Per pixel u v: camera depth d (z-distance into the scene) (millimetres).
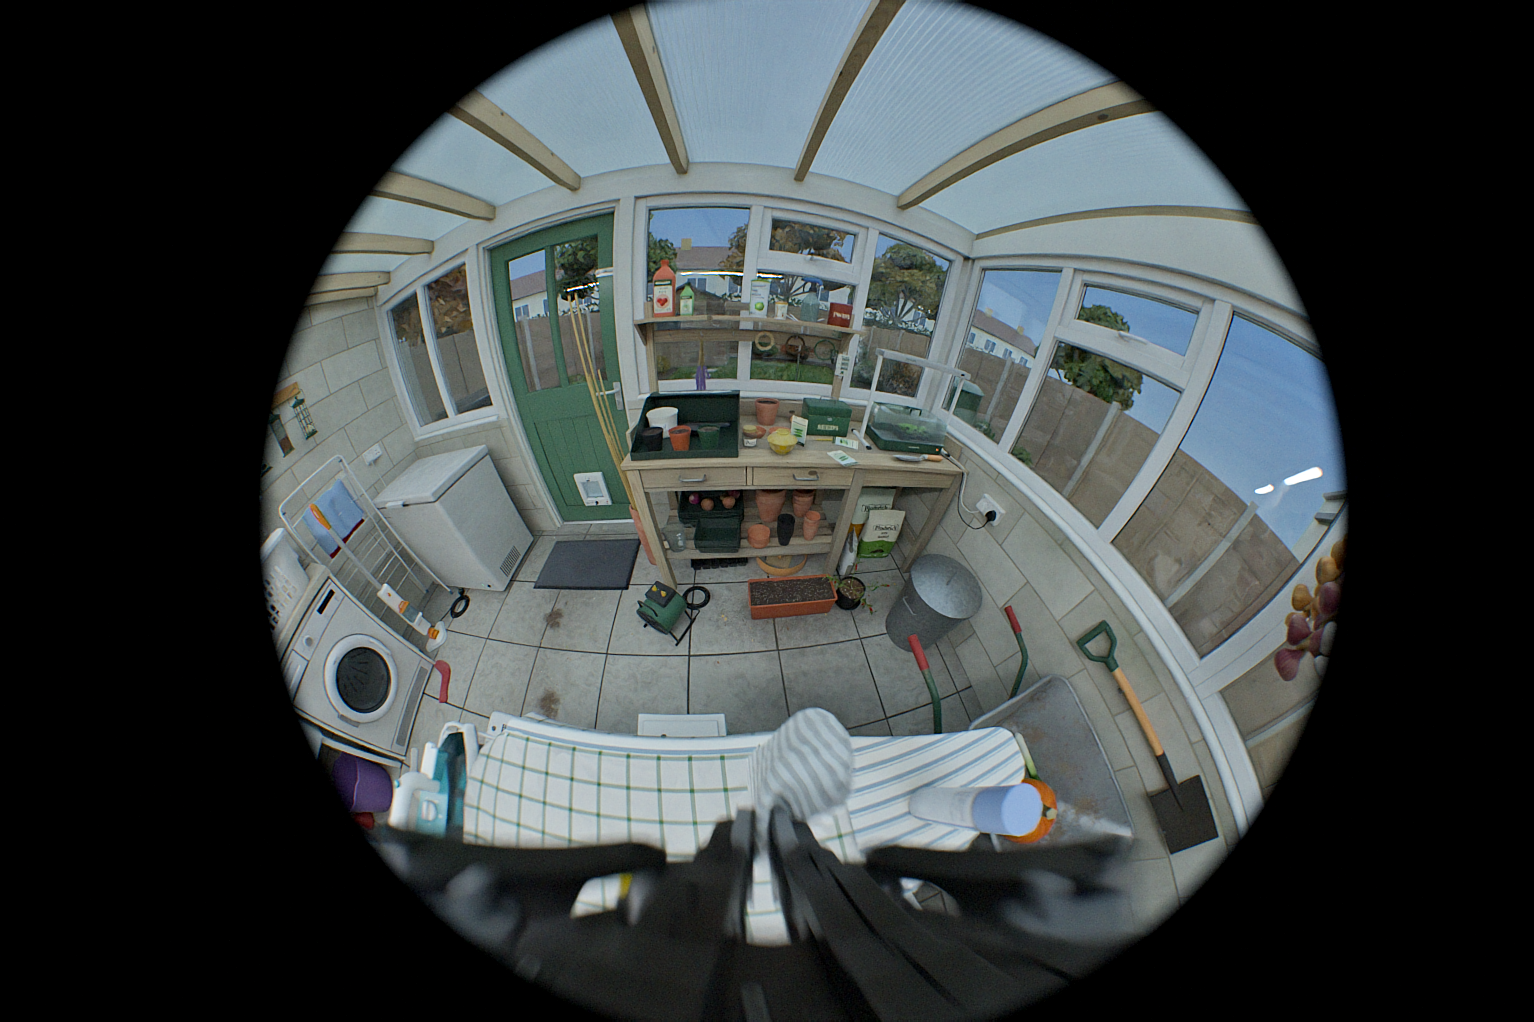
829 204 766
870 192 730
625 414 1342
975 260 951
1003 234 704
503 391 942
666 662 1137
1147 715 322
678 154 411
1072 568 733
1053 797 392
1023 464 1007
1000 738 333
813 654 1299
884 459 1175
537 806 153
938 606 1054
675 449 981
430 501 604
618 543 1646
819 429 1253
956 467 1254
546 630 1070
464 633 832
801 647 1323
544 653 973
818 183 689
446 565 850
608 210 584
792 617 1456
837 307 971
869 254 974
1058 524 793
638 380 1195
